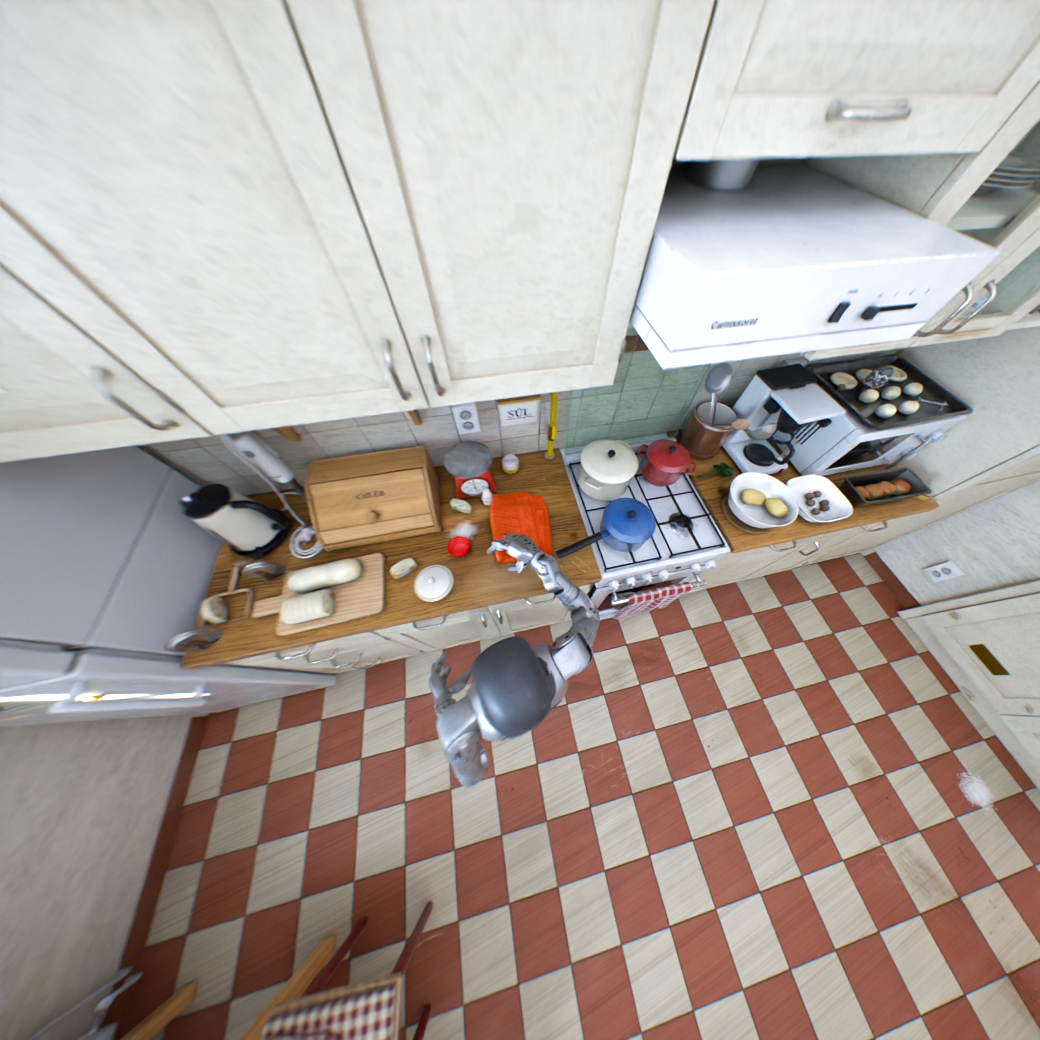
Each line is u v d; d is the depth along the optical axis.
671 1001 1.117
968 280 0.479
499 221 0.404
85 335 0.410
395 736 1.492
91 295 0.379
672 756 1.479
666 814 1.373
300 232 0.374
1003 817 1.395
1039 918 1.241
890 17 0.332
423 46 0.287
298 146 0.319
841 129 0.399
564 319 0.531
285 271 0.400
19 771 0.948
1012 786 1.452
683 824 1.358
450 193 0.372
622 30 0.303
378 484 0.998
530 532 1.064
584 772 1.439
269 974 1.126
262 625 0.912
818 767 1.471
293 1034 0.778
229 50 0.271
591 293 0.506
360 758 1.447
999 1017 1.116
